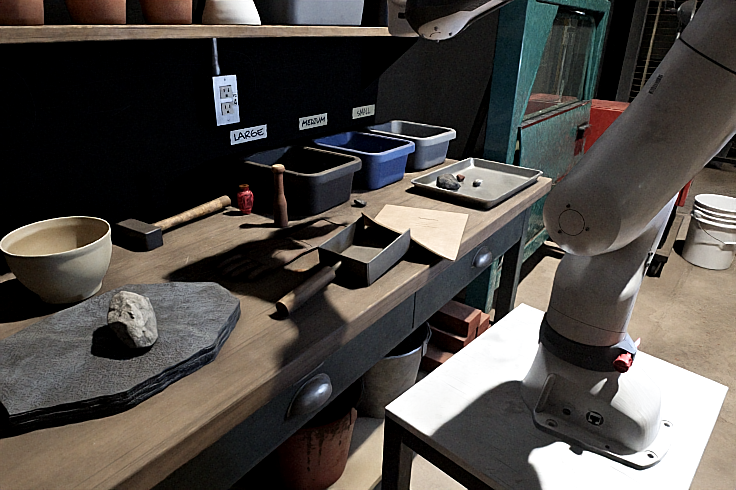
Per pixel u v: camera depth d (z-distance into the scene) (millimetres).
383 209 1213
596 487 614
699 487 1416
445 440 683
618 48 4716
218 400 597
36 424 540
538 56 1692
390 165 1372
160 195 1153
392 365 1251
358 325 787
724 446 1561
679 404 755
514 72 1593
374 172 1331
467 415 728
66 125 942
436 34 736
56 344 641
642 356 867
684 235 3216
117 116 1019
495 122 1688
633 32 4331
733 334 2157
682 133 503
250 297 822
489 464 646
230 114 1197
